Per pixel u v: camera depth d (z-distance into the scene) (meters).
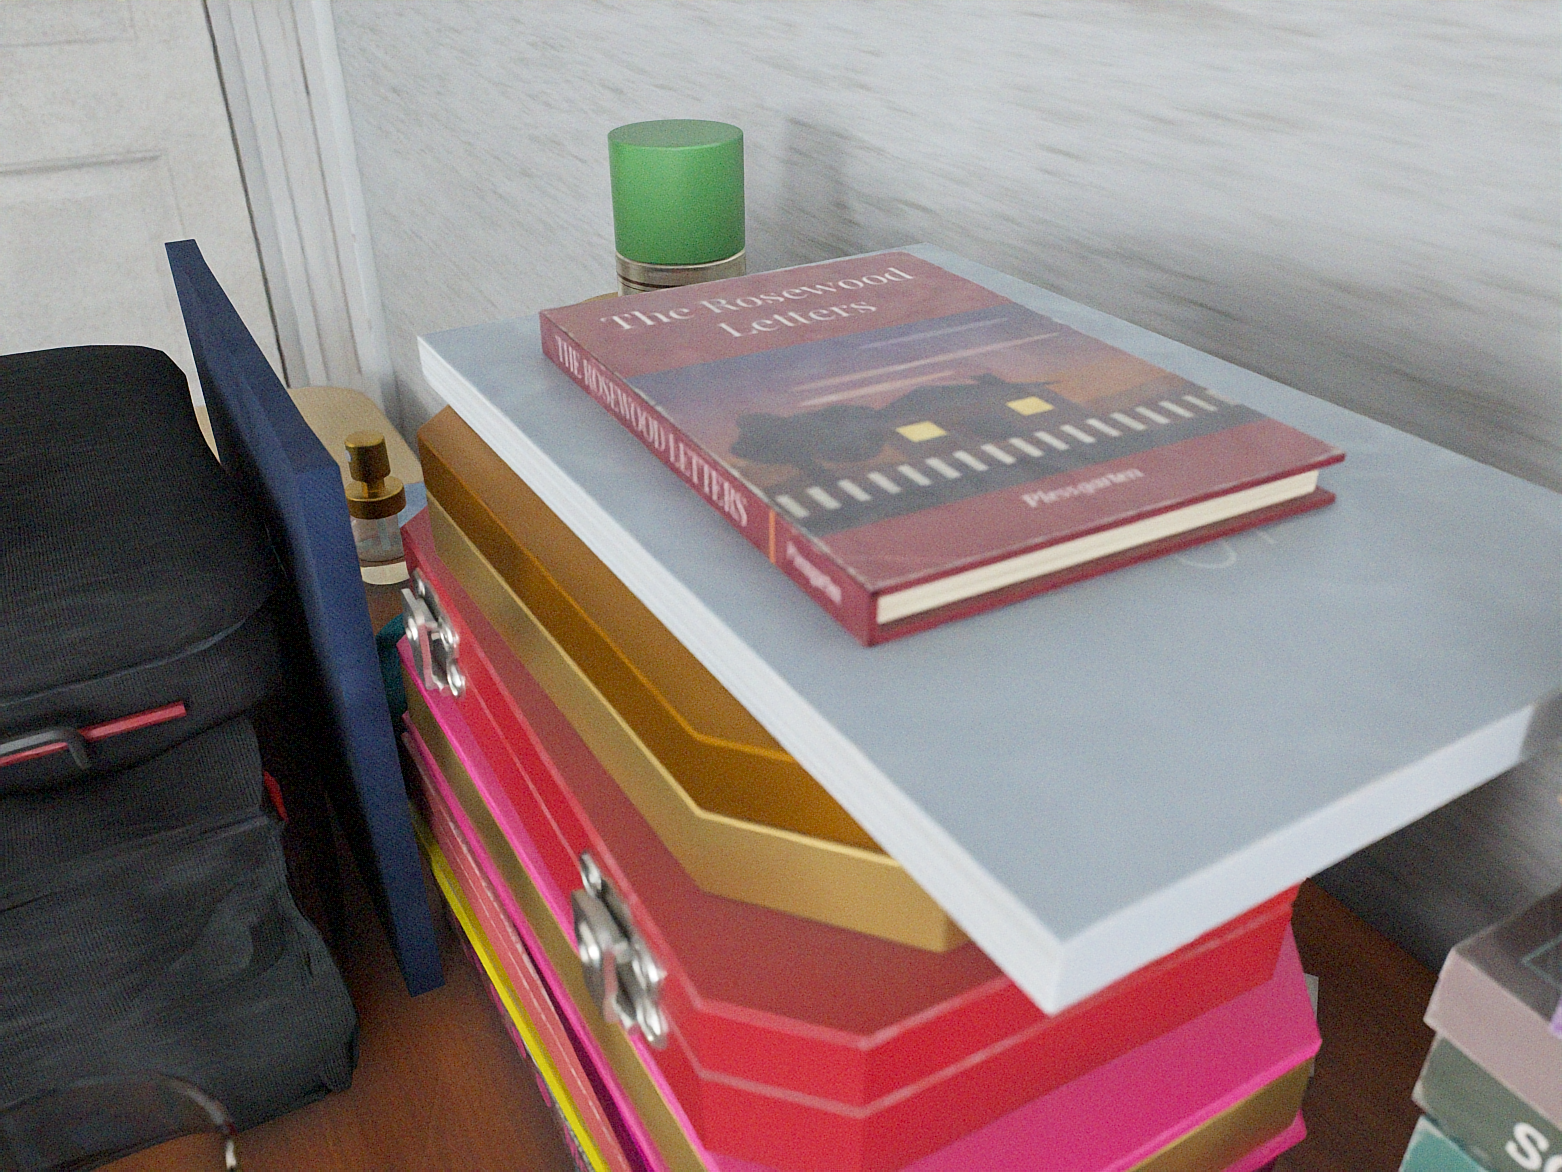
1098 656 0.209
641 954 0.227
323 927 0.353
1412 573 0.232
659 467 0.271
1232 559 0.237
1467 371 0.367
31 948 0.299
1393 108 0.366
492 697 0.298
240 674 0.340
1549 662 0.208
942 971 0.216
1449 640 0.213
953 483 0.239
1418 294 0.374
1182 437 0.256
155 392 0.426
